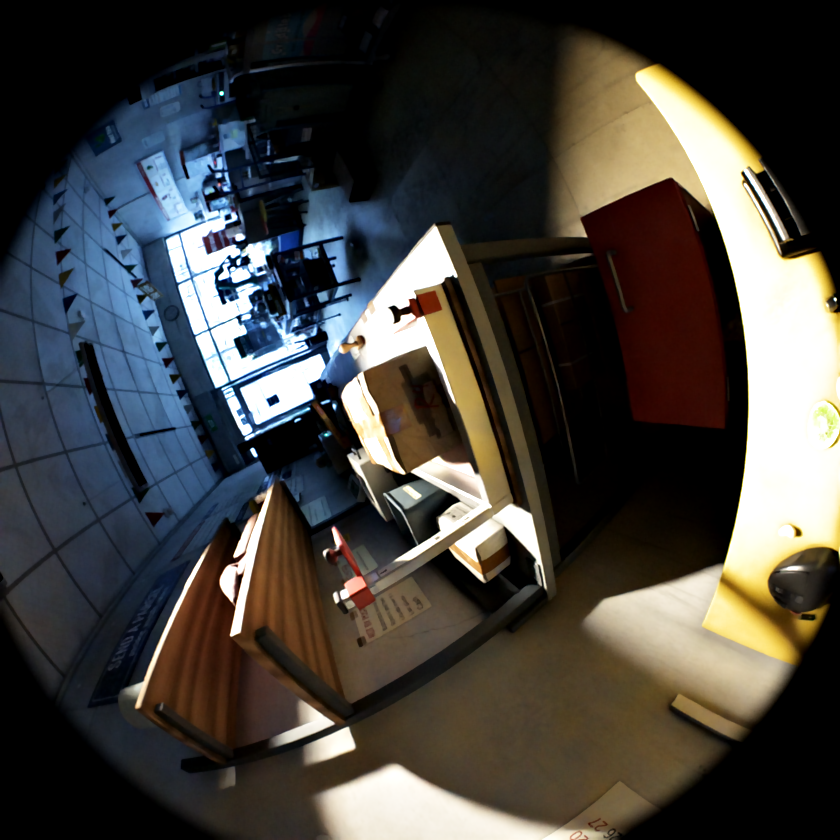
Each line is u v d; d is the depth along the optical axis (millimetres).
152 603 1093
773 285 110
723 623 247
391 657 560
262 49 556
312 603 673
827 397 85
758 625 180
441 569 794
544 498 493
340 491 1763
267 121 973
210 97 1500
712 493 541
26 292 806
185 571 1396
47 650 442
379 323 664
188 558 1587
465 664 485
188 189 3157
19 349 808
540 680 391
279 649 326
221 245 4551
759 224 91
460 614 616
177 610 491
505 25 315
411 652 558
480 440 428
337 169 1632
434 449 482
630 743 207
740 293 148
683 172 376
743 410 554
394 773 298
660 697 246
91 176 1383
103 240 2165
